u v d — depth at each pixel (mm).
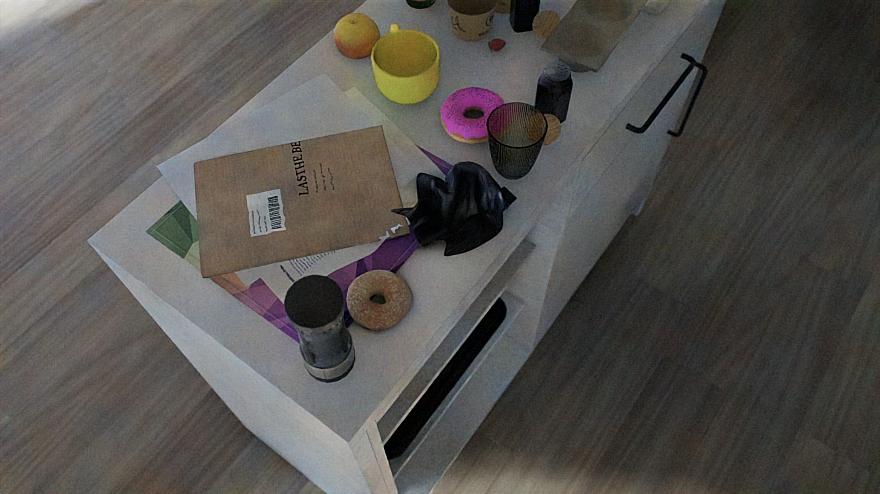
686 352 1848
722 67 2390
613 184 1447
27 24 2585
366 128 1082
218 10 2600
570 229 1308
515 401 1788
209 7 2610
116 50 2500
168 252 981
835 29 2478
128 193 2163
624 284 1958
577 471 1693
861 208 2075
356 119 1098
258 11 2591
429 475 1561
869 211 2069
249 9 2598
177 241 987
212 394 1816
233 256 966
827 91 2323
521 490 1673
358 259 964
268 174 1039
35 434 1770
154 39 2525
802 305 1912
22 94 2397
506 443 1733
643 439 1730
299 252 967
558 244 1287
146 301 1086
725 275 1966
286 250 969
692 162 2178
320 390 870
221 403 1803
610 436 1736
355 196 1015
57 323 1933
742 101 2307
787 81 2350
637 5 1163
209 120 2313
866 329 1871
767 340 1861
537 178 1035
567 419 1761
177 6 2617
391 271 954
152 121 2317
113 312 1947
